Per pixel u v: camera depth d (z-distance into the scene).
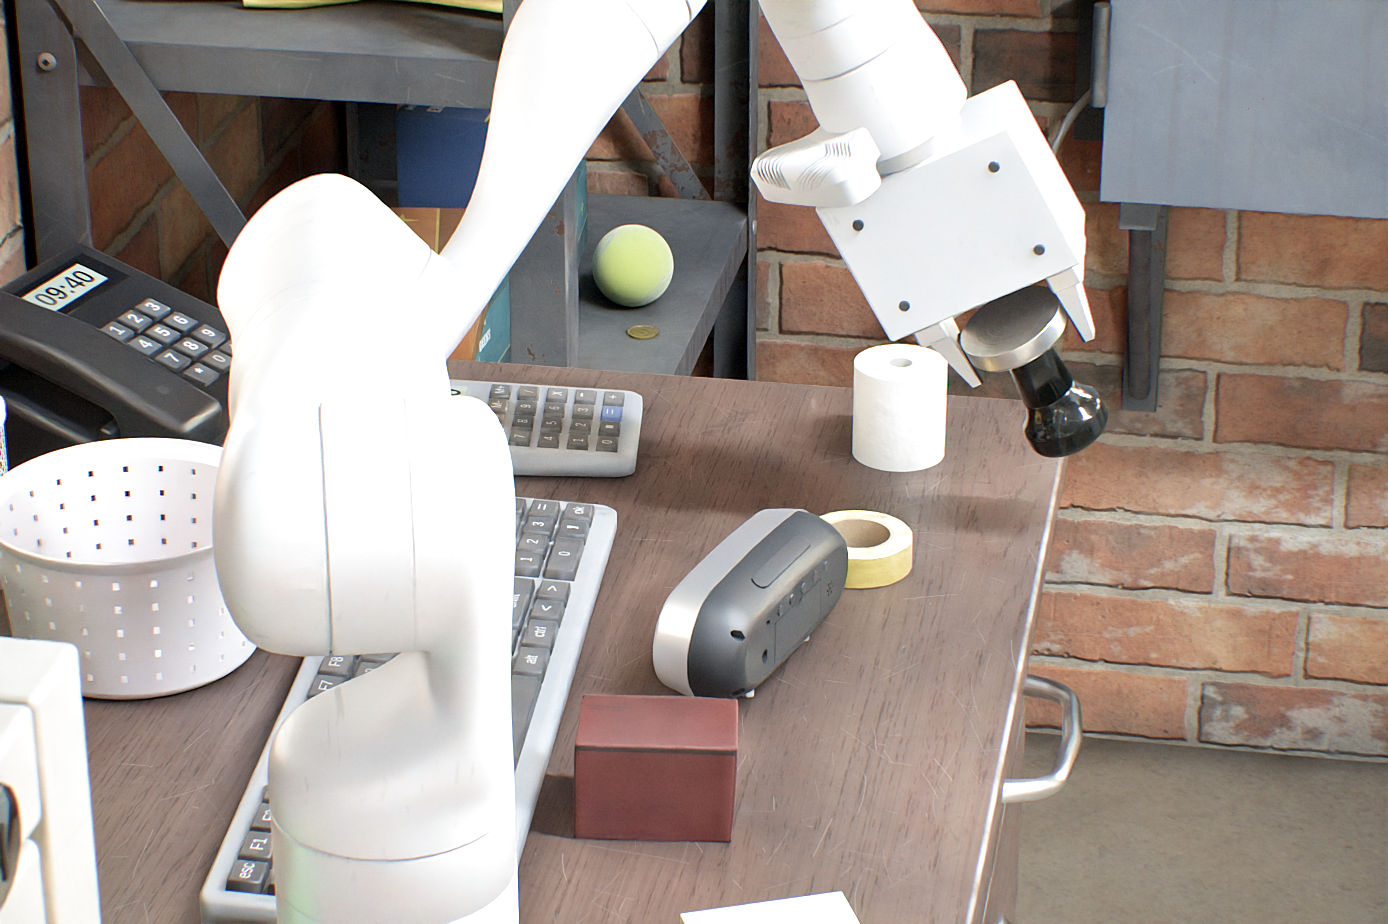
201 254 2.689
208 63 2.224
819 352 3.112
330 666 1.744
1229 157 2.683
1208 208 2.986
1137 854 3.034
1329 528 3.089
